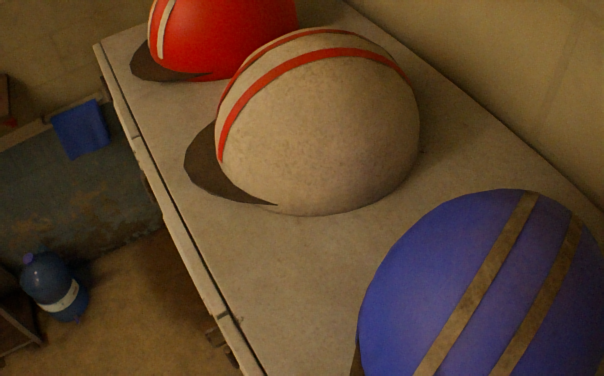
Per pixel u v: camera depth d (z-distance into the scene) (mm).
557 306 282
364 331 379
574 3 427
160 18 630
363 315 399
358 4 797
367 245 482
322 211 501
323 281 456
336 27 756
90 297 2392
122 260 2547
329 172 467
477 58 602
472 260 309
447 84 653
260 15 640
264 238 491
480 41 582
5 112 1402
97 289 2425
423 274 329
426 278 325
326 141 452
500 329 283
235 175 505
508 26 527
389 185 517
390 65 486
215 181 523
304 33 479
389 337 335
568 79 482
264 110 453
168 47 640
